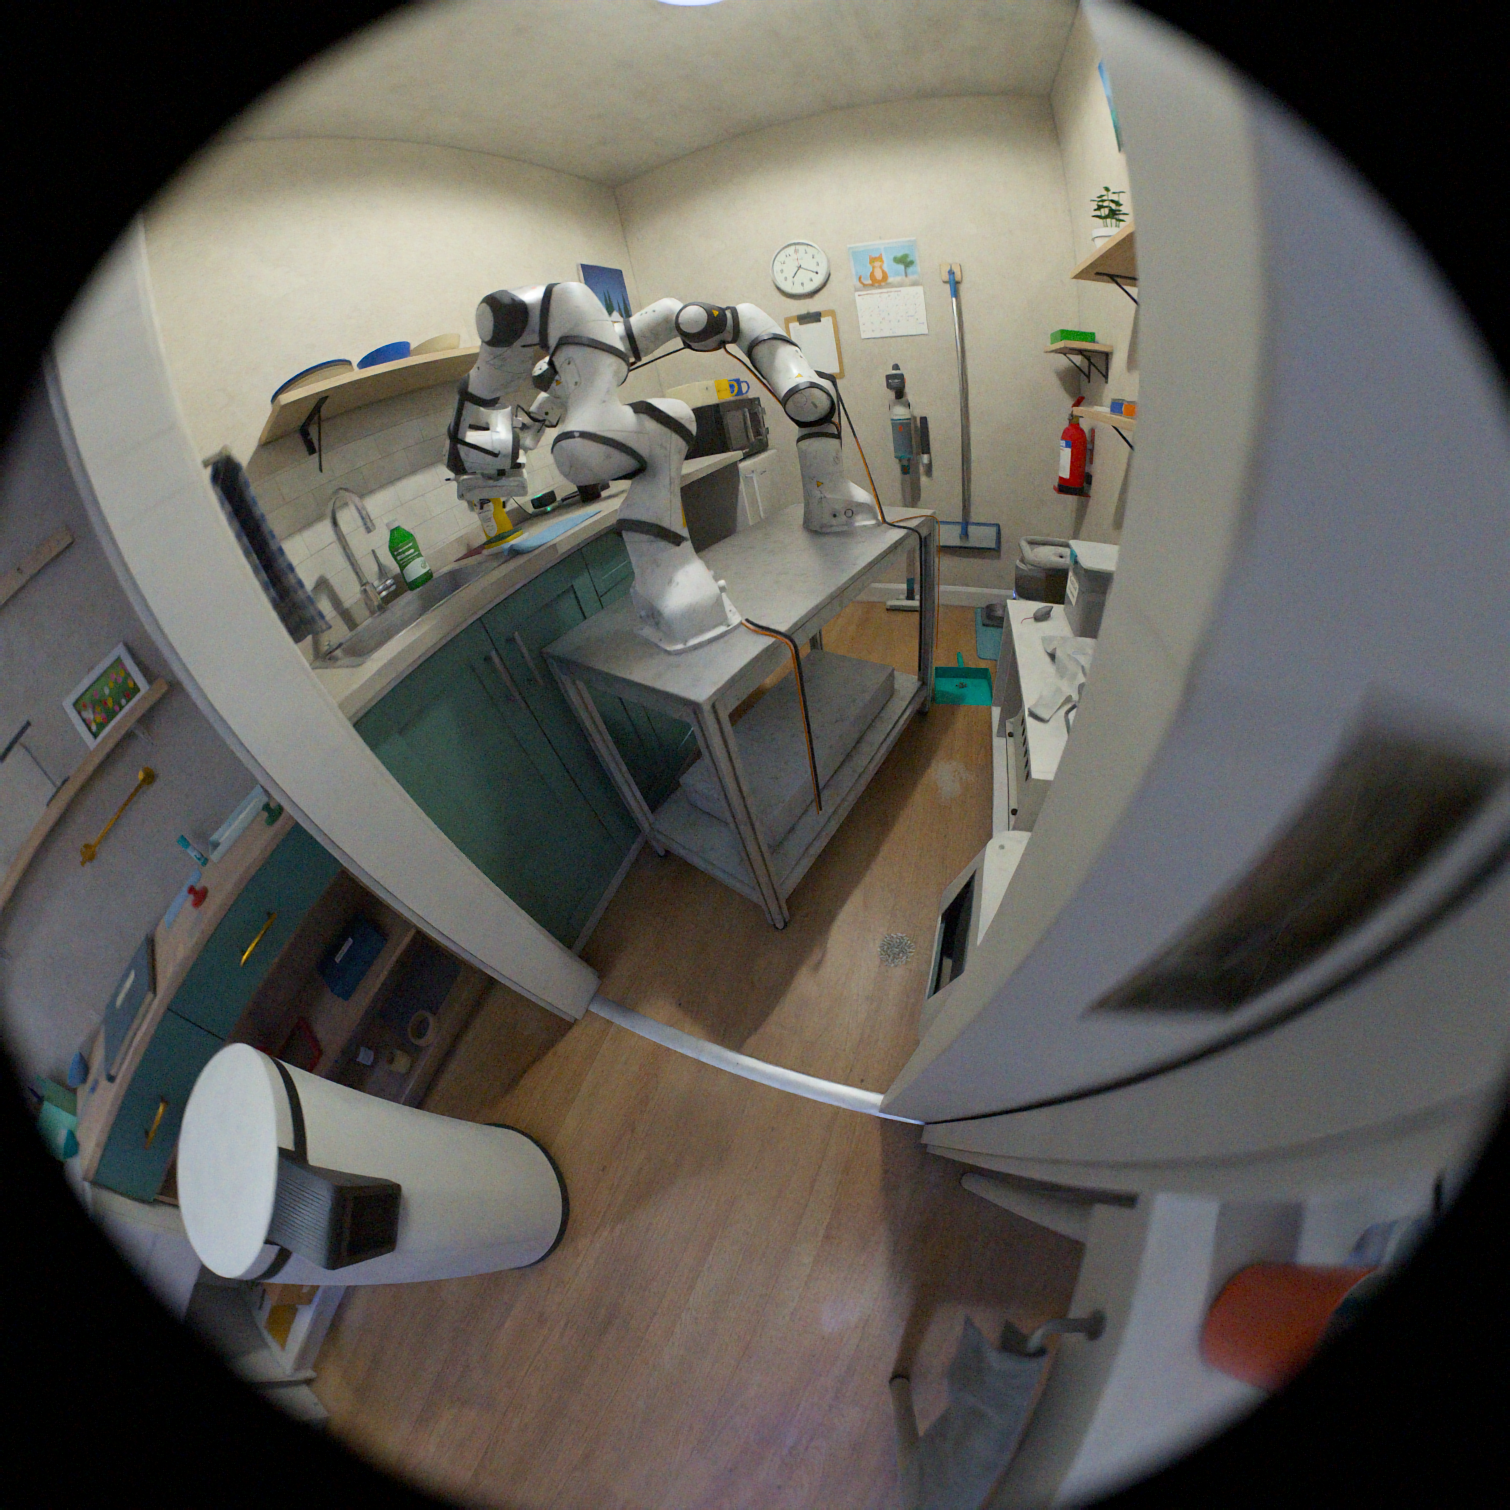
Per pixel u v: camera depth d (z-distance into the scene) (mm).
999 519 1768
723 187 1019
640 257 1321
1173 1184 84
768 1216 591
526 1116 772
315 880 594
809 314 1383
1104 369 957
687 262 1316
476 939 687
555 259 1019
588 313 455
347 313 530
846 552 925
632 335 791
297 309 407
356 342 595
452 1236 345
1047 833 88
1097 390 1063
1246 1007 71
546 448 1312
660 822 1216
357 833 483
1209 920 55
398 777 592
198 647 255
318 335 494
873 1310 413
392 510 876
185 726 472
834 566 873
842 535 1021
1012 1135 251
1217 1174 66
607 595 1021
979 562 1947
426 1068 823
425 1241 300
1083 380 1174
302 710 397
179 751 460
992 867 675
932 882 1097
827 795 1186
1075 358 1155
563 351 479
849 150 802
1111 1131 131
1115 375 888
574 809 1003
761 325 768
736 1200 622
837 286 1276
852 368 1524
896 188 891
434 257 647
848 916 1076
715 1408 264
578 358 484
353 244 423
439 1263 302
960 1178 577
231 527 316
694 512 1710
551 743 919
